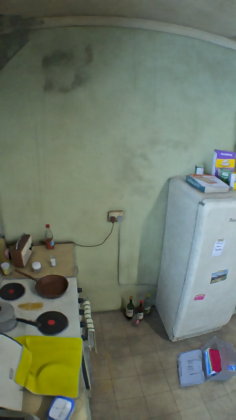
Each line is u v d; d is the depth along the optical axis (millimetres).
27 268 1665
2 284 1461
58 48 1417
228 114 1831
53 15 1217
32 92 1523
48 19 1254
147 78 1622
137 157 1865
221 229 1485
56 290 1443
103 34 1423
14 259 1618
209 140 1902
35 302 1340
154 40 1494
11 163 1705
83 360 1209
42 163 1753
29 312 1258
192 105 1759
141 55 1538
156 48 1526
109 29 1411
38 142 1684
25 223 1917
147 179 1951
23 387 764
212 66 1636
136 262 2259
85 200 1932
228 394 1397
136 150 1841
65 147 1738
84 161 1807
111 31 1421
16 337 1067
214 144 1924
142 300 2246
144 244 2193
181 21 1315
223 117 1837
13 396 681
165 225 2067
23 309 1273
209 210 1409
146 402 1440
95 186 1900
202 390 1492
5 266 1545
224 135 1905
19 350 924
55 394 776
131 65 1562
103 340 2082
